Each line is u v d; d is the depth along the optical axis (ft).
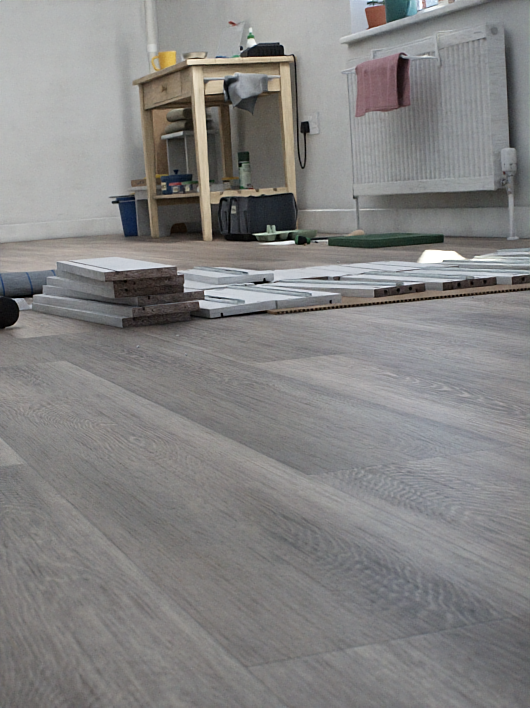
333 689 1.822
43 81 24.672
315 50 18.302
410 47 14.934
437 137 14.584
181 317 7.203
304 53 18.678
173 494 3.074
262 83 18.586
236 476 3.223
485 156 13.674
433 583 2.269
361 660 1.926
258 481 3.152
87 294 7.871
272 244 16.113
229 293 8.052
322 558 2.467
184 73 18.844
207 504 2.954
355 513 2.786
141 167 25.423
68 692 1.874
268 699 1.801
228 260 13.127
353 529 2.658
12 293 9.759
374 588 2.264
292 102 19.284
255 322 6.889
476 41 13.563
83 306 7.733
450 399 4.125
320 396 4.352
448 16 14.718
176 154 22.962
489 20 13.908
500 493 2.874
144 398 4.559
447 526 2.633
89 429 4.017
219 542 2.628
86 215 25.158
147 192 21.227
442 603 2.159
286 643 2.019
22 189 24.722
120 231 25.346
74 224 25.045
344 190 17.870
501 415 3.795
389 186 15.810
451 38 14.036
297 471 3.234
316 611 2.162
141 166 25.422
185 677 1.904
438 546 2.494
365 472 3.172
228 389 4.638
